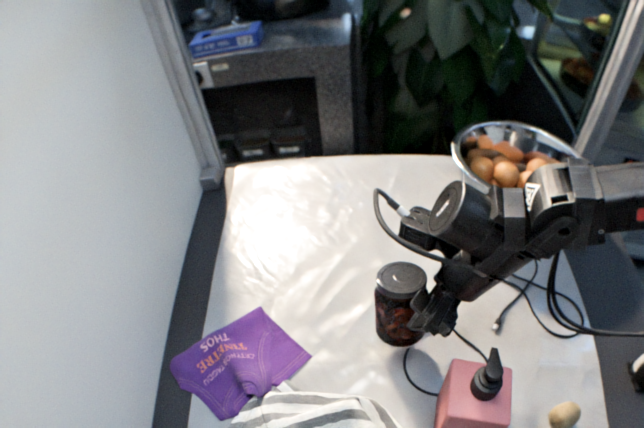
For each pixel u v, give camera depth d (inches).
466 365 19.18
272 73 38.22
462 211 13.51
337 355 25.17
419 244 17.33
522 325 25.56
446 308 18.05
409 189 29.85
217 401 24.41
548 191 12.35
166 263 25.56
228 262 28.01
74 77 12.85
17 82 9.64
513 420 23.52
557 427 22.21
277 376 24.63
